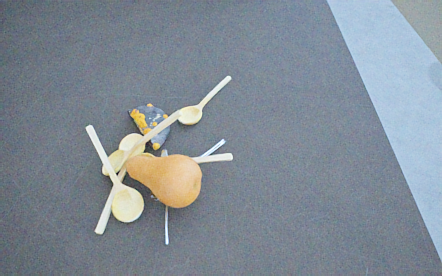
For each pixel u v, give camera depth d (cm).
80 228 32.4
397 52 70.1
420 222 33.3
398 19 82.1
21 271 29.2
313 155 39.9
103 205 34.3
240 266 29.8
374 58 68.2
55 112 45.1
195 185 30.8
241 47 58.6
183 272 29.3
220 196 35.4
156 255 30.5
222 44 59.3
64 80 50.7
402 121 53.8
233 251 30.9
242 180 37.0
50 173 37.3
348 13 84.3
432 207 41.7
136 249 30.9
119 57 55.7
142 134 42.1
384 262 30.2
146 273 29.2
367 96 48.6
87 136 41.8
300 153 40.1
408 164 47.0
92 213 33.6
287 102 47.3
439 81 62.4
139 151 38.9
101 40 60.0
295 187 36.4
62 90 48.8
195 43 59.4
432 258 30.5
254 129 43.1
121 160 36.8
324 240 31.8
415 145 49.8
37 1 72.6
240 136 42.1
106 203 33.3
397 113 55.3
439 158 47.9
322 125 43.8
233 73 52.5
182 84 50.2
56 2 72.3
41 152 39.7
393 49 71.1
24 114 44.7
